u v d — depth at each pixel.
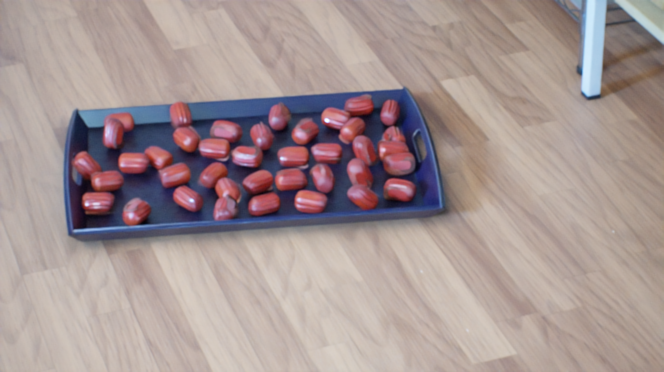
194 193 2.695
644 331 2.435
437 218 2.694
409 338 2.431
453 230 2.664
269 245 2.636
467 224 2.678
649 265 2.575
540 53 3.161
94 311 2.495
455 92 3.038
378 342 2.424
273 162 2.831
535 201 2.732
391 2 3.349
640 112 2.971
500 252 2.611
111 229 2.625
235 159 2.809
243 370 2.374
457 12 3.309
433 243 2.634
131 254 2.619
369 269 2.578
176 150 2.868
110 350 2.415
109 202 2.692
